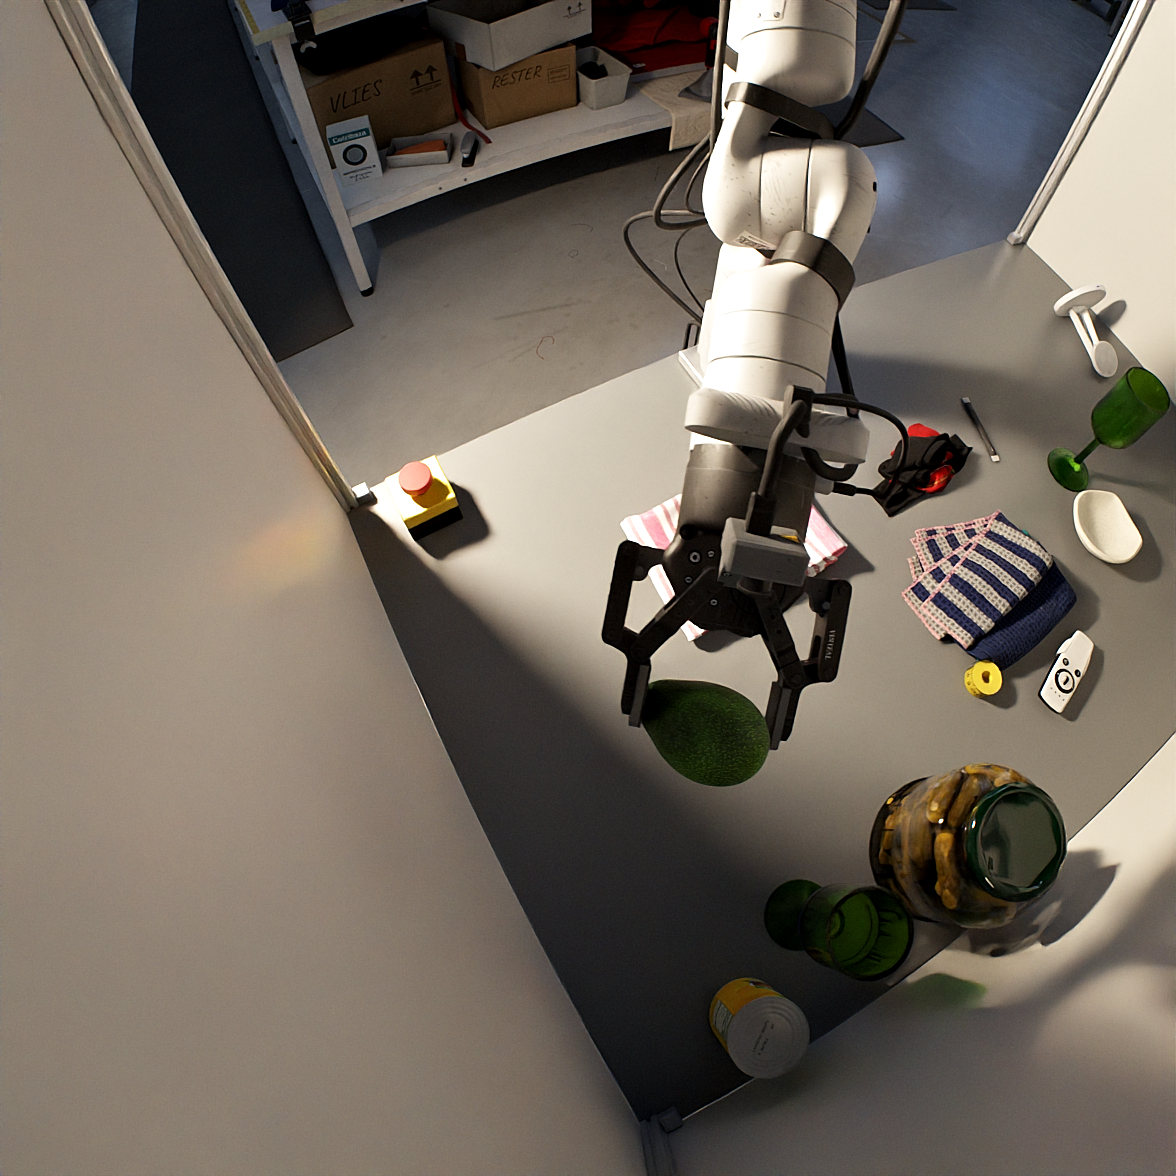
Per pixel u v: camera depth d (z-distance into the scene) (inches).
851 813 26.57
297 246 79.79
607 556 31.18
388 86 63.05
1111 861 20.73
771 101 12.20
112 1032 3.45
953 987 20.39
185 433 11.57
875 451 33.37
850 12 11.12
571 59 66.34
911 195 83.89
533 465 33.11
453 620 30.08
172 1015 4.19
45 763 4.25
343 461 66.24
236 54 109.34
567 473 32.91
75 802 4.42
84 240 9.05
